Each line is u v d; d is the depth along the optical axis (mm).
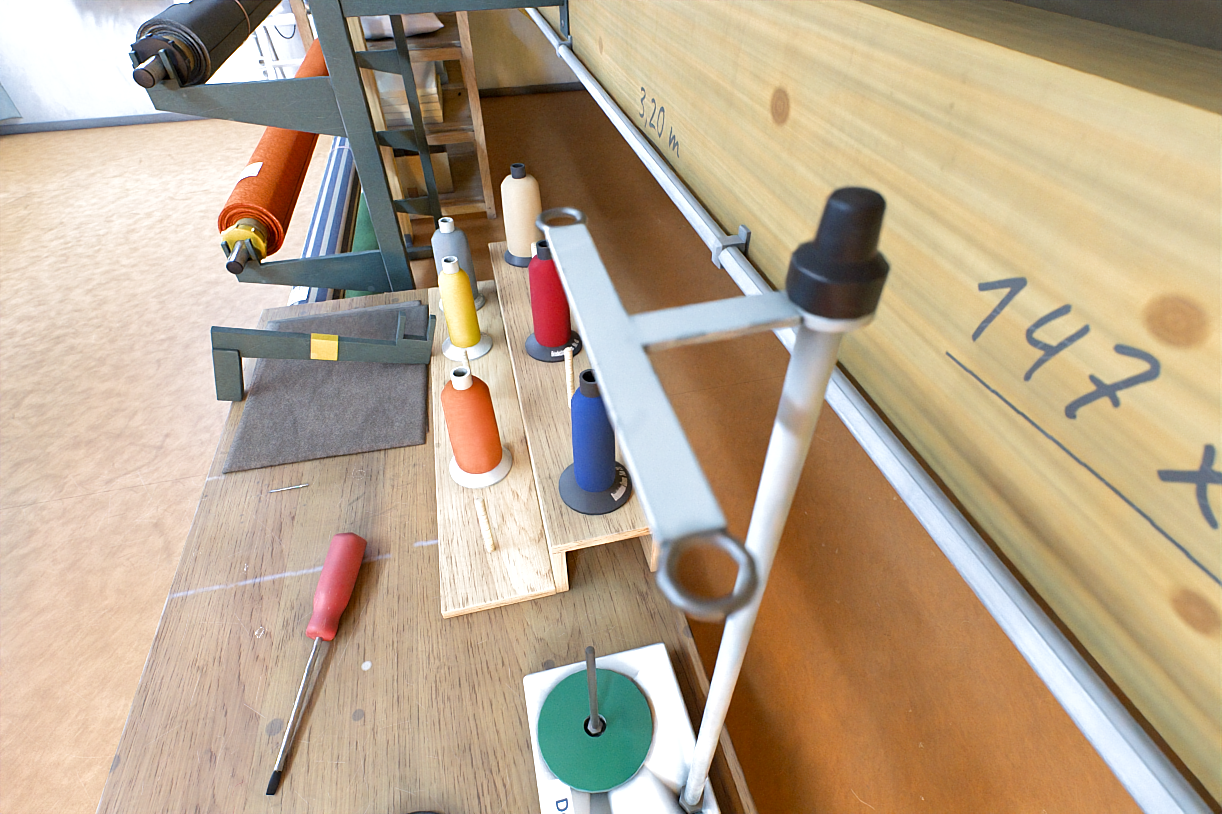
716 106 441
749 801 432
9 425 1963
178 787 441
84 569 1560
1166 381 175
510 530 593
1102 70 188
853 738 1248
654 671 481
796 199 355
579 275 154
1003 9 264
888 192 276
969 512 260
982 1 278
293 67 4222
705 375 2126
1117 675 205
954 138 234
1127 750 186
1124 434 189
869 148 284
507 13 4315
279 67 4089
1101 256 187
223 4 1043
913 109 253
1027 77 201
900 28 253
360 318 887
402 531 608
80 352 2254
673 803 414
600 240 2883
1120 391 188
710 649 1390
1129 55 202
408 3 841
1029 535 231
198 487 1762
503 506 615
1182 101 164
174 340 2306
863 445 292
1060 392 208
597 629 529
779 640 1405
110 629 1438
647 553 570
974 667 1355
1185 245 164
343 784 442
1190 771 187
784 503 188
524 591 544
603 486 528
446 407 576
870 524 1646
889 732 1256
